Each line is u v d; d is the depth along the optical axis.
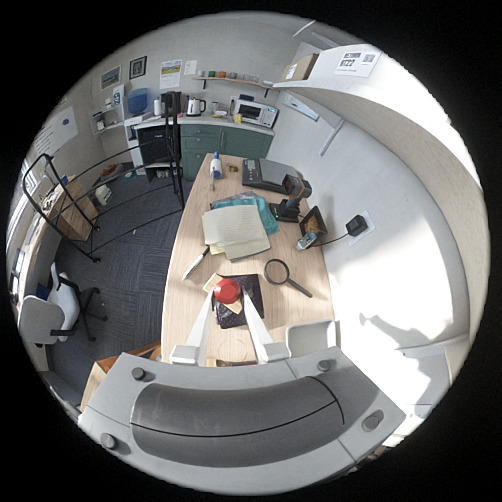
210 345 0.303
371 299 0.287
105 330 0.752
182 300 0.336
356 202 0.361
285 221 0.545
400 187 0.195
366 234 0.324
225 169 0.616
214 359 0.279
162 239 1.306
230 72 0.703
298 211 0.508
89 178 1.096
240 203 0.497
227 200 0.502
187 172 1.551
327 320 0.371
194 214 0.460
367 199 0.315
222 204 0.479
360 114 0.111
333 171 0.455
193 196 0.495
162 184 1.629
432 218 0.117
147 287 1.072
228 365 0.289
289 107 0.779
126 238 1.195
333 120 0.338
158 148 1.166
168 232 1.355
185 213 0.453
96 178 1.265
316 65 0.083
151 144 1.090
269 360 0.054
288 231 0.525
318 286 0.451
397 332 0.178
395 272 0.225
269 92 0.973
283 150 0.948
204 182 0.542
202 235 0.433
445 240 0.086
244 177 0.584
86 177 1.019
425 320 0.112
